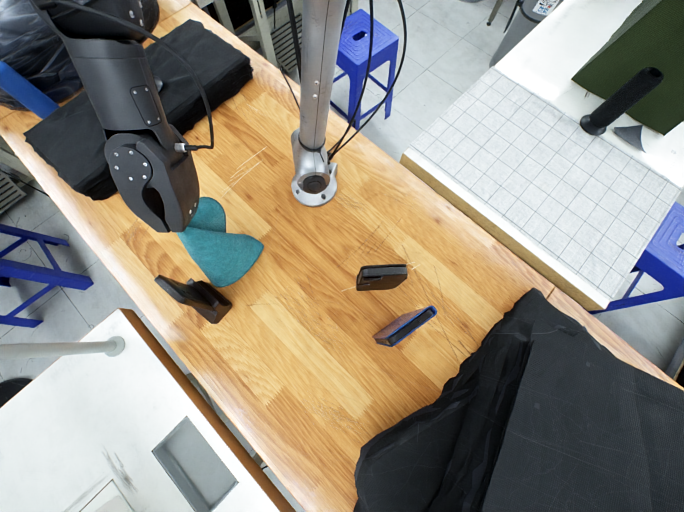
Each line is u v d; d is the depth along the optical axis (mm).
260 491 460
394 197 626
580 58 760
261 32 1266
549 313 511
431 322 544
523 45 773
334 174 625
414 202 623
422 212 615
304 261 580
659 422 314
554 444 307
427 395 505
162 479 463
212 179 637
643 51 598
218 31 780
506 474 299
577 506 290
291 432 486
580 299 583
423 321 383
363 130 1604
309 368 517
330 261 580
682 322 1290
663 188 637
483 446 342
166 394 502
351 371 516
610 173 648
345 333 537
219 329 537
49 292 1310
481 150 664
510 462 302
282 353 525
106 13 226
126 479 462
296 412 495
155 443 479
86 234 594
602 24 802
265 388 507
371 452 411
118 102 273
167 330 536
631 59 620
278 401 500
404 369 518
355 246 590
